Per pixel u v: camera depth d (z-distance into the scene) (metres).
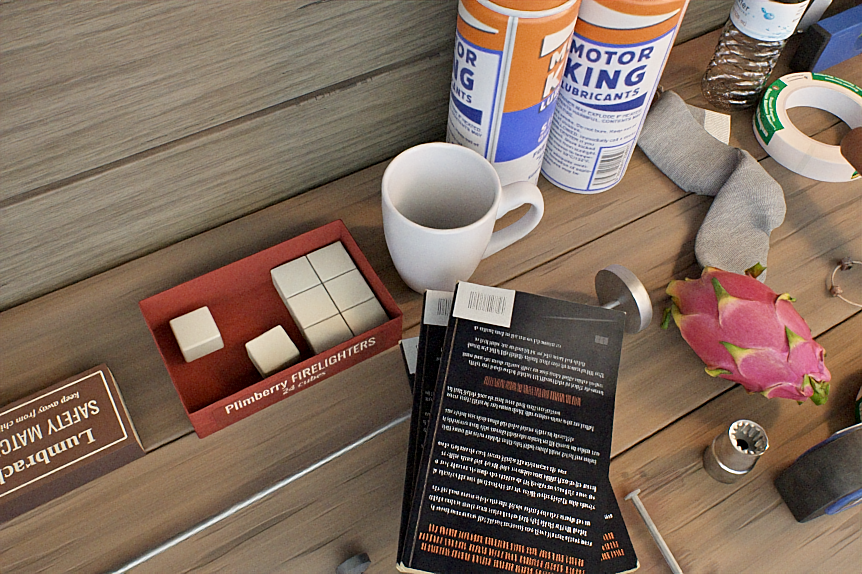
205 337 0.564
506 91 0.558
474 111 0.585
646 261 0.649
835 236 0.673
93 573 0.492
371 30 0.596
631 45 0.554
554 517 0.449
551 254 0.649
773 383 0.540
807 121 0.753
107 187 0.577
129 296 0.608
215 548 0.503
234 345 0.586
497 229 0.662
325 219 0.660
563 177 0.677
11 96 0.484
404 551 0.435
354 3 0.568
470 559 0.435
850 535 0.527
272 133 0.623
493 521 0.445
